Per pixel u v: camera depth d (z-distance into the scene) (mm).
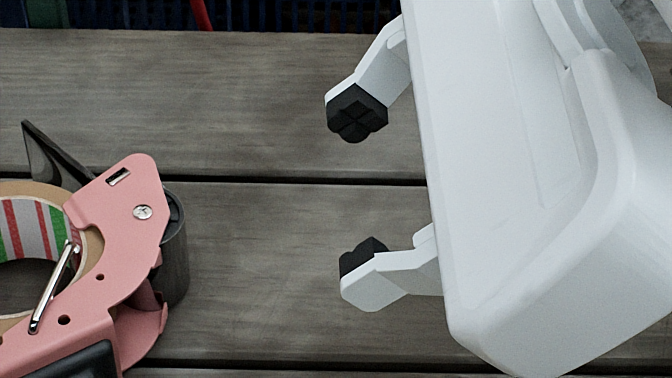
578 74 386
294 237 760
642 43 868
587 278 368
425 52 461
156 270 695
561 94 407
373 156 800
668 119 406
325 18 1297
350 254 452
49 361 641
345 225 766
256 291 735
